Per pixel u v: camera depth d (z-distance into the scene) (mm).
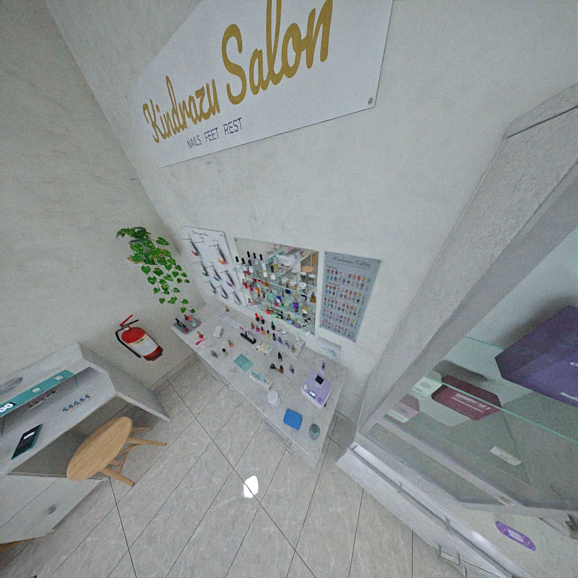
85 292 1119
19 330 946
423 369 332
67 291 1053
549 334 312
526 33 231
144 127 817
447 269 335
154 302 1493
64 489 987
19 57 743
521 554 472
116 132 1012
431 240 416
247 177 634
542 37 226
